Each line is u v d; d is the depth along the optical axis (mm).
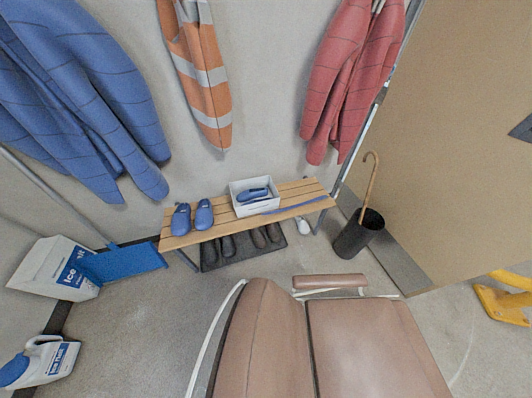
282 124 1020
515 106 577
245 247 1402
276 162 1223
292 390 354
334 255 1387
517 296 1054
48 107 570
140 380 871
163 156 832
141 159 727
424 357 718
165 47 630
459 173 757
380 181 1179
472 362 960
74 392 835
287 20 689
